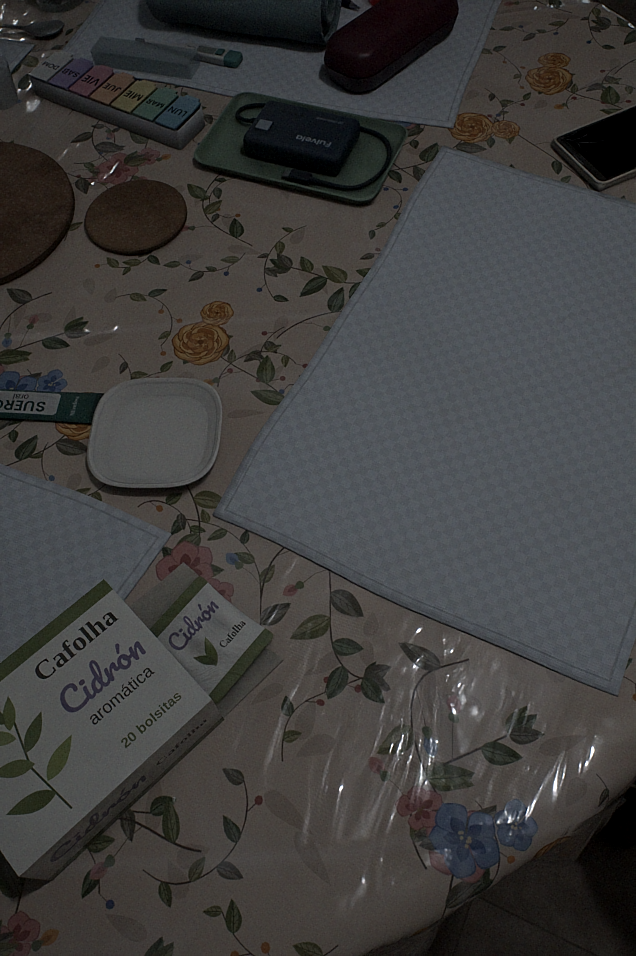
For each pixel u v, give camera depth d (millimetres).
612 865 1128
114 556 566
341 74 795
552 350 639
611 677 504
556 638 521
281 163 763
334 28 861
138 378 647
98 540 573
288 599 546
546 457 590
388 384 630
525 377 627
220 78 835
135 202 739
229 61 837
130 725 452
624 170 727
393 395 624
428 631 530
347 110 799
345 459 597
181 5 843
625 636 518
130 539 572
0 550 574
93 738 450
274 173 757
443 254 696
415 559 554
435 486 582
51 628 482
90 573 560
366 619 536
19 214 733
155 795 487
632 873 1122
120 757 444
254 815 478
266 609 543
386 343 650
